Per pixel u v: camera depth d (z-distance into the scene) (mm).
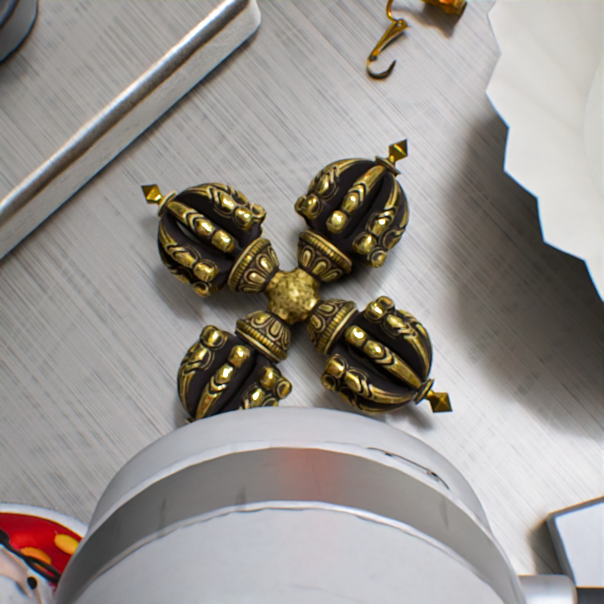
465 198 431
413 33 440
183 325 434
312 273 413
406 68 439
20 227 429
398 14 442
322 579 178
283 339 411
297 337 430
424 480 219
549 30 394
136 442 430
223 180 439
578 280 424
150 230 439
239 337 412
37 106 419
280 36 445
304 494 200
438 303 427
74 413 433
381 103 438
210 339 405
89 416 433
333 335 406
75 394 434
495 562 212
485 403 421
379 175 409
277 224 436
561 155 401
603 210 419
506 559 223
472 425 421
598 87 431
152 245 439
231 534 190
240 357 399
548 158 389
